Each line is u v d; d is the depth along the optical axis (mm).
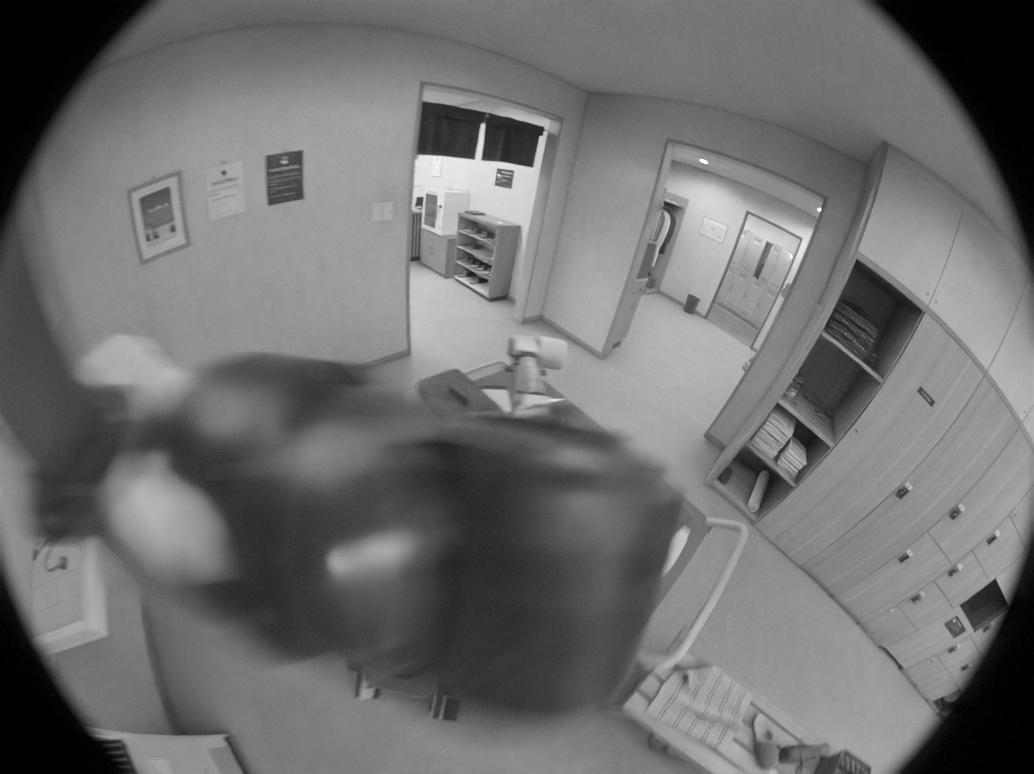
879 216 611
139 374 99
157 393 99
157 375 107
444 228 3660
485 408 807
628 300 2663
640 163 1918
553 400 1045
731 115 1215
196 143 677
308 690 750
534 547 69
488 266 3624
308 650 61
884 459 887
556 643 65
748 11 275
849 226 976
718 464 1922
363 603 61
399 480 76
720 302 5712
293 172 1172
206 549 52
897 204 497
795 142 994
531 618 66
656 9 492
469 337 2927
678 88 1212
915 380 680
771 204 3075
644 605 77
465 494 76
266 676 721
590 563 69
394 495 73
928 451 635
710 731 514
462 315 3248
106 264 601
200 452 60
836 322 1034
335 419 85
